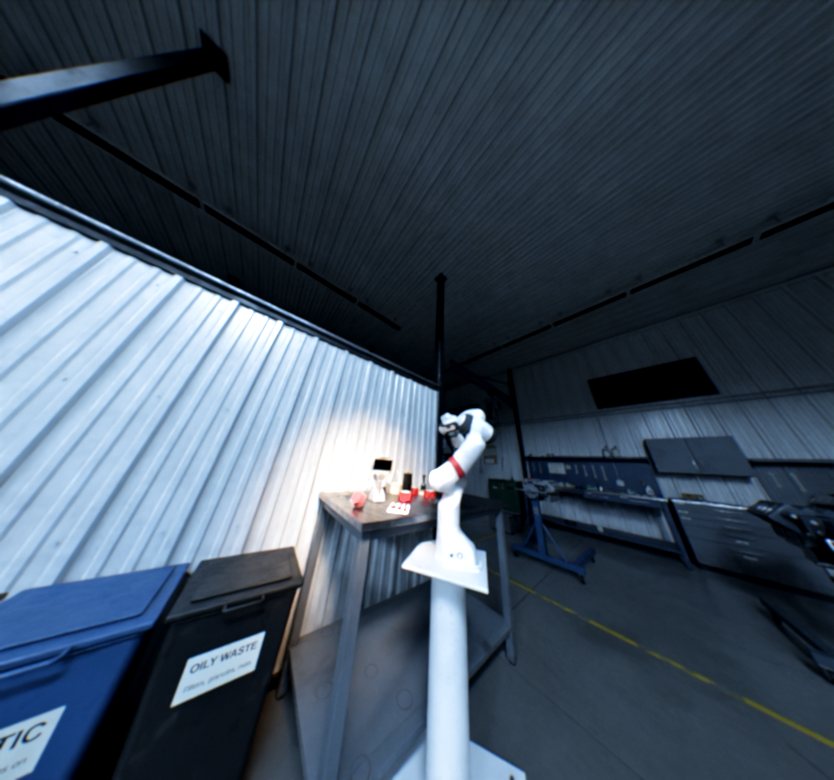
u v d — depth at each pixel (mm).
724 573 2324
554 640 1237
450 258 3040
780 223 2095
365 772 540
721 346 3156
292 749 678
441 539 804
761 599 1607
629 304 3519
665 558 2728
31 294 714
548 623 1378
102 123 1961
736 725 842
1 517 584
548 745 743
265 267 3447
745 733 815
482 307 3918
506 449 5490
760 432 2652
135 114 1892
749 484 2602
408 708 697
